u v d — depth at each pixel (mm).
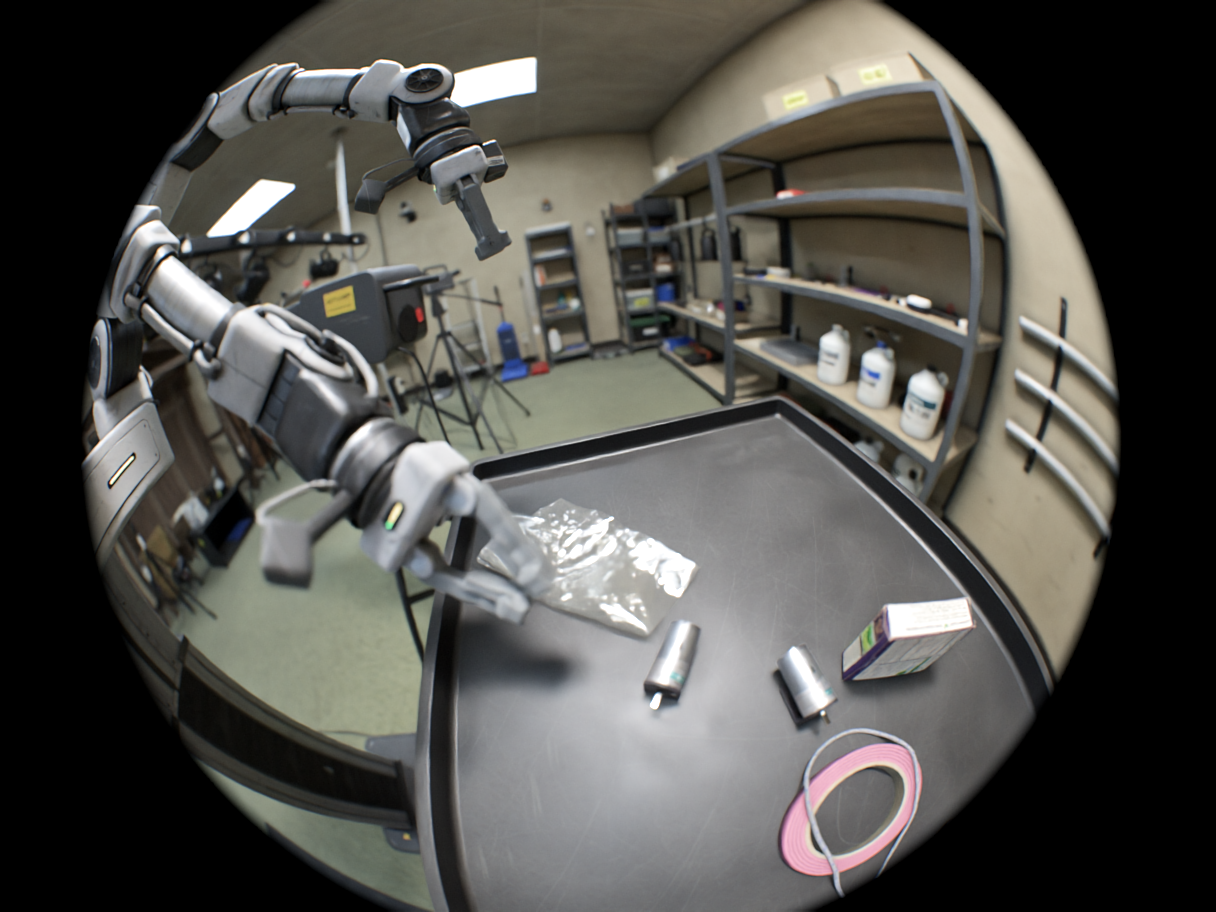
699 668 192
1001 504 547
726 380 2125
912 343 990
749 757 122
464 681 198
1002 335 450
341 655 893
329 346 150
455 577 163
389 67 98
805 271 1468
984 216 238
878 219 893
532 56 1057
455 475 158
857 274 1200
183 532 1100
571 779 128
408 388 3920
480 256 273
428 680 173
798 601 218
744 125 1412
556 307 3549
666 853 68
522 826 92
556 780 127
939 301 755
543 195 3086
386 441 142
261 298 2632
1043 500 298
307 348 135
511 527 164
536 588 158
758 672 177
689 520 328
